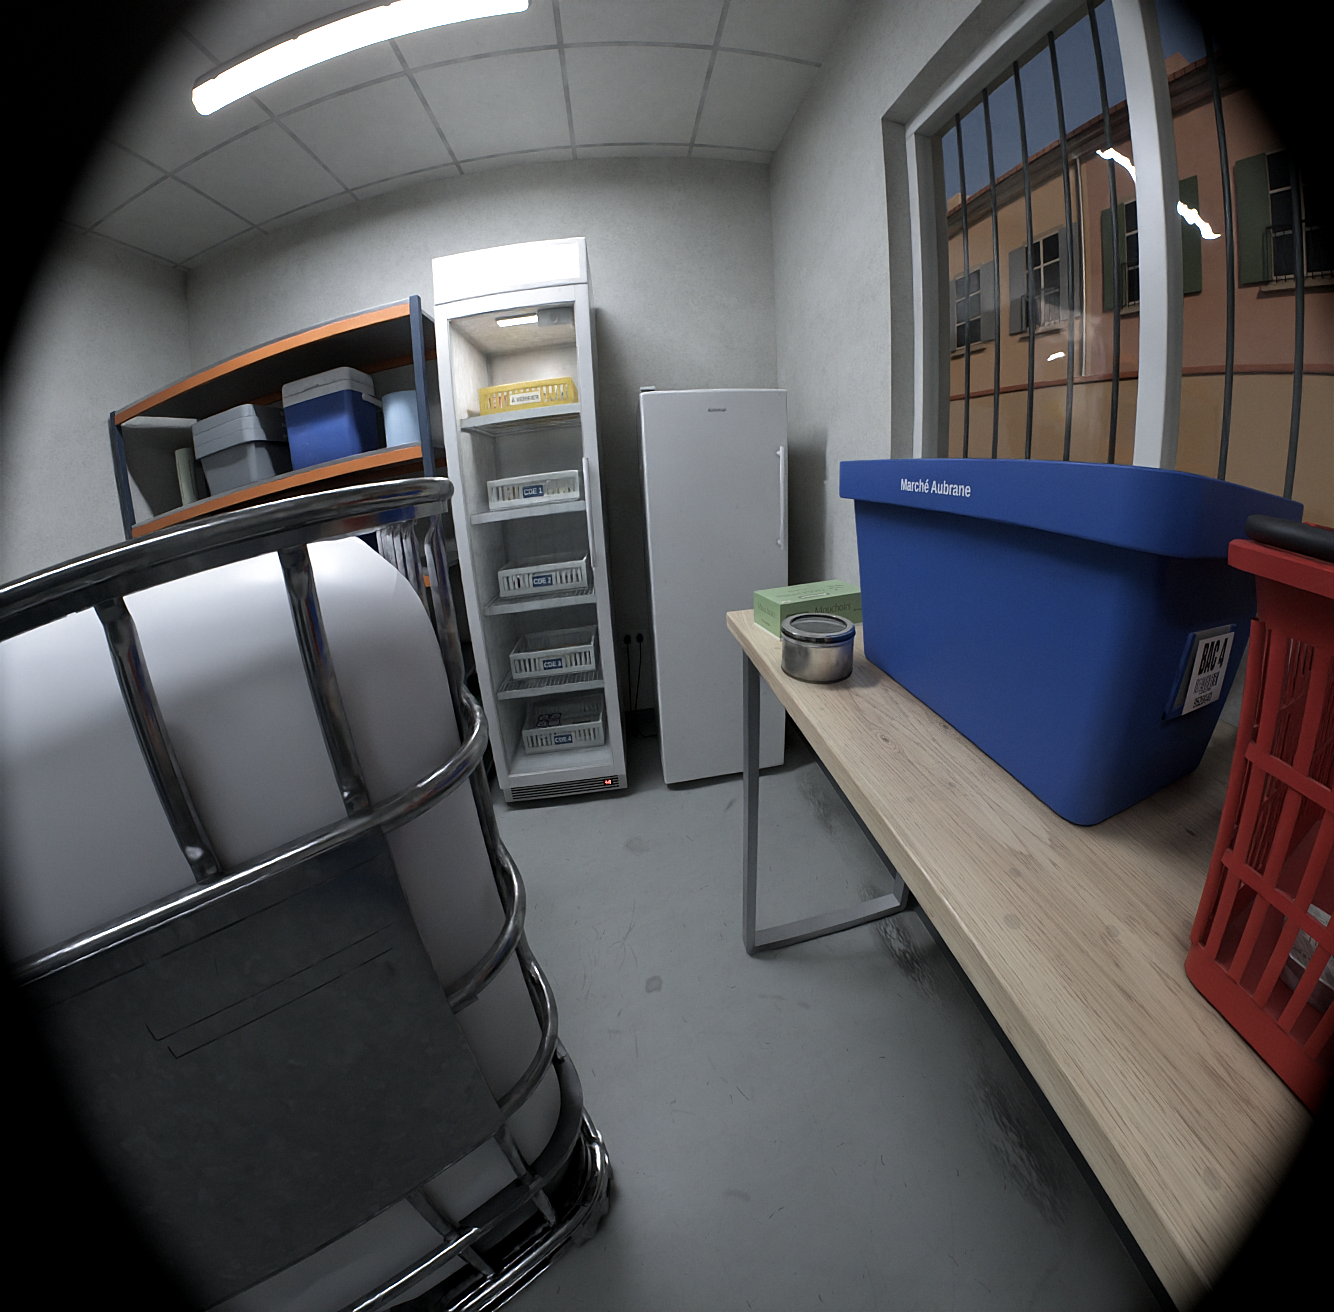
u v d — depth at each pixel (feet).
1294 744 0.638
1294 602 0.412
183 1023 0.720
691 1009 3.771
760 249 6.666
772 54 3.980
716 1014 3.713
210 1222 0.706
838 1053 3.275
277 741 0.965
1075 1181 1.970
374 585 1.249
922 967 3.846
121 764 0.678
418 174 5.235
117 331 3.656
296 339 4.259
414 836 1.301
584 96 4.522
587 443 5.219
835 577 6.020
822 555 6.372
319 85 3.051
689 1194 2.469
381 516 1.034
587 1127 2.582
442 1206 1.498
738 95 4.706
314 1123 0.992
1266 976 0.454
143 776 0.718
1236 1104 0.406
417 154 4.810
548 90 4.306
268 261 5.208
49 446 2.826
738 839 5.762
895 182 3.578
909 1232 2.064
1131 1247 1.444
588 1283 1.977
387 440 5.304
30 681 0.540
